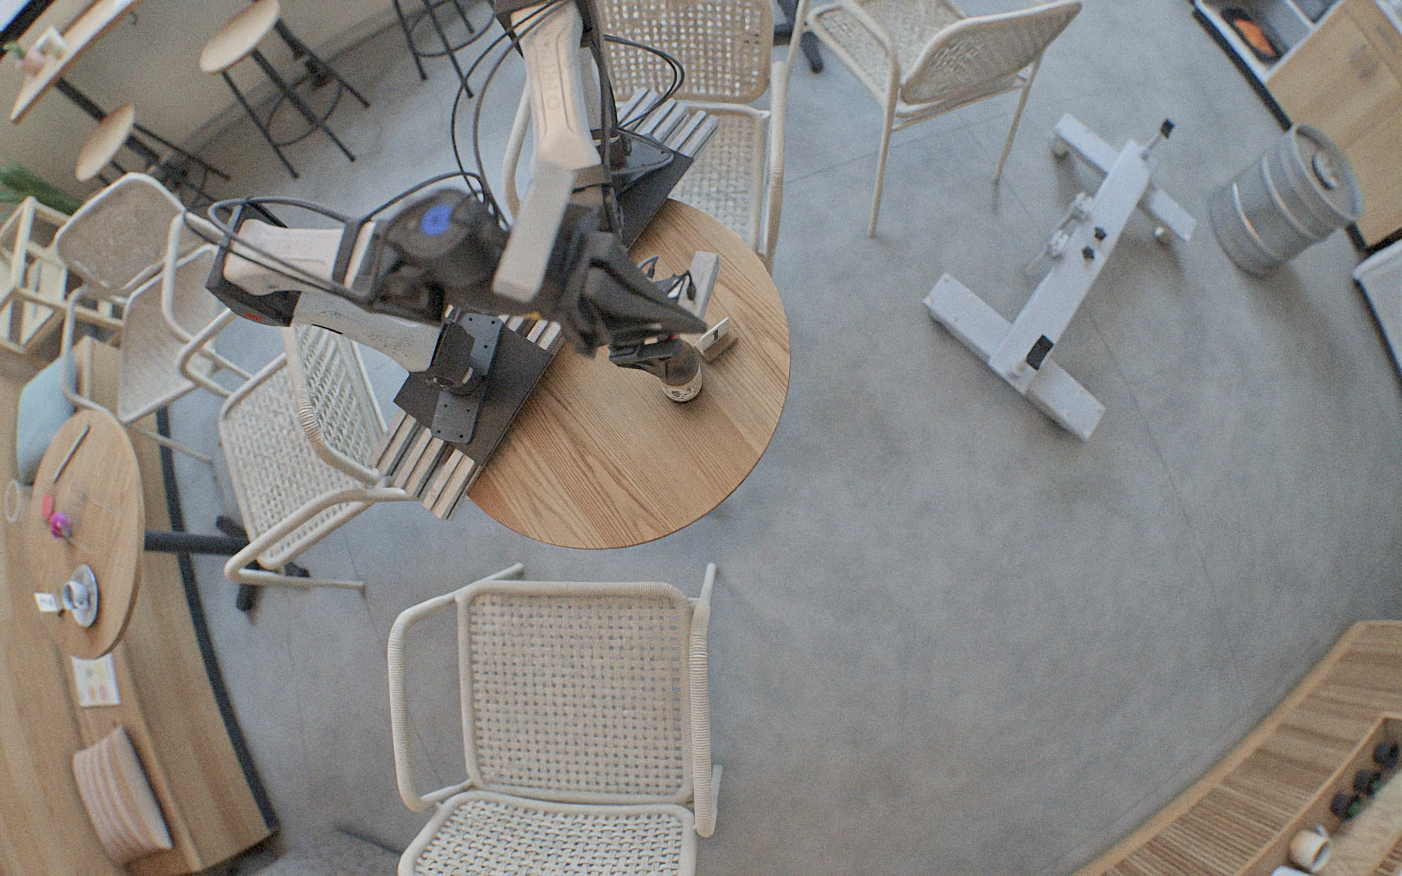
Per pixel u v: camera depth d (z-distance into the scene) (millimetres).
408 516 1608
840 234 1753
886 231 1754
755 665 1521
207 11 1410
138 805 936
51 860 701
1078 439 1621
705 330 481
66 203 1405
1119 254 1740
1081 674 1488
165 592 1390
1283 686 1436
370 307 431
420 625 1547
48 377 1155
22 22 837
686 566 1574
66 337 1047
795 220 1763
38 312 1252
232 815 1226
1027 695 1483
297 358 860
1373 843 763
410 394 852
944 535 1577
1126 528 1566
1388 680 1071
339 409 1025
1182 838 1205
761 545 1582
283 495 1185
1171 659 1482
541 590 1124
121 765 955
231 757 1354
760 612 1548
